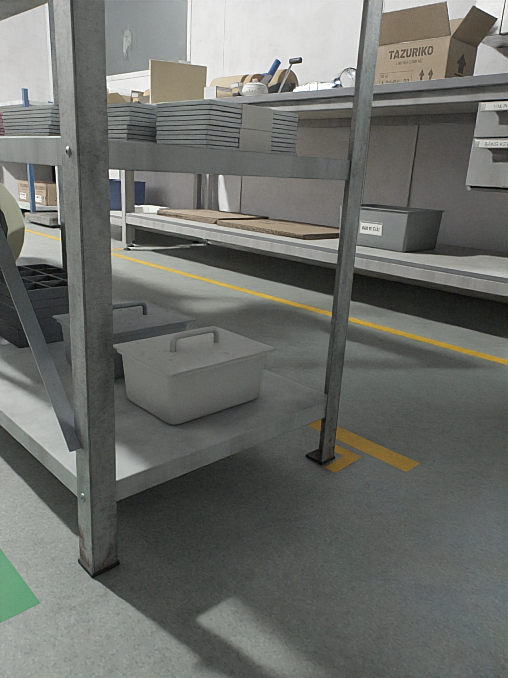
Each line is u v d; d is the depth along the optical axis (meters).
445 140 2.491
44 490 0.871
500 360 1.631
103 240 0.590
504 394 1.371
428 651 0.614
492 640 0.634
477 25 1.972
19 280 0.719
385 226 2.205
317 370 1.467
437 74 1.987
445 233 2.561
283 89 2.877
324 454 0.989
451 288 2.580
